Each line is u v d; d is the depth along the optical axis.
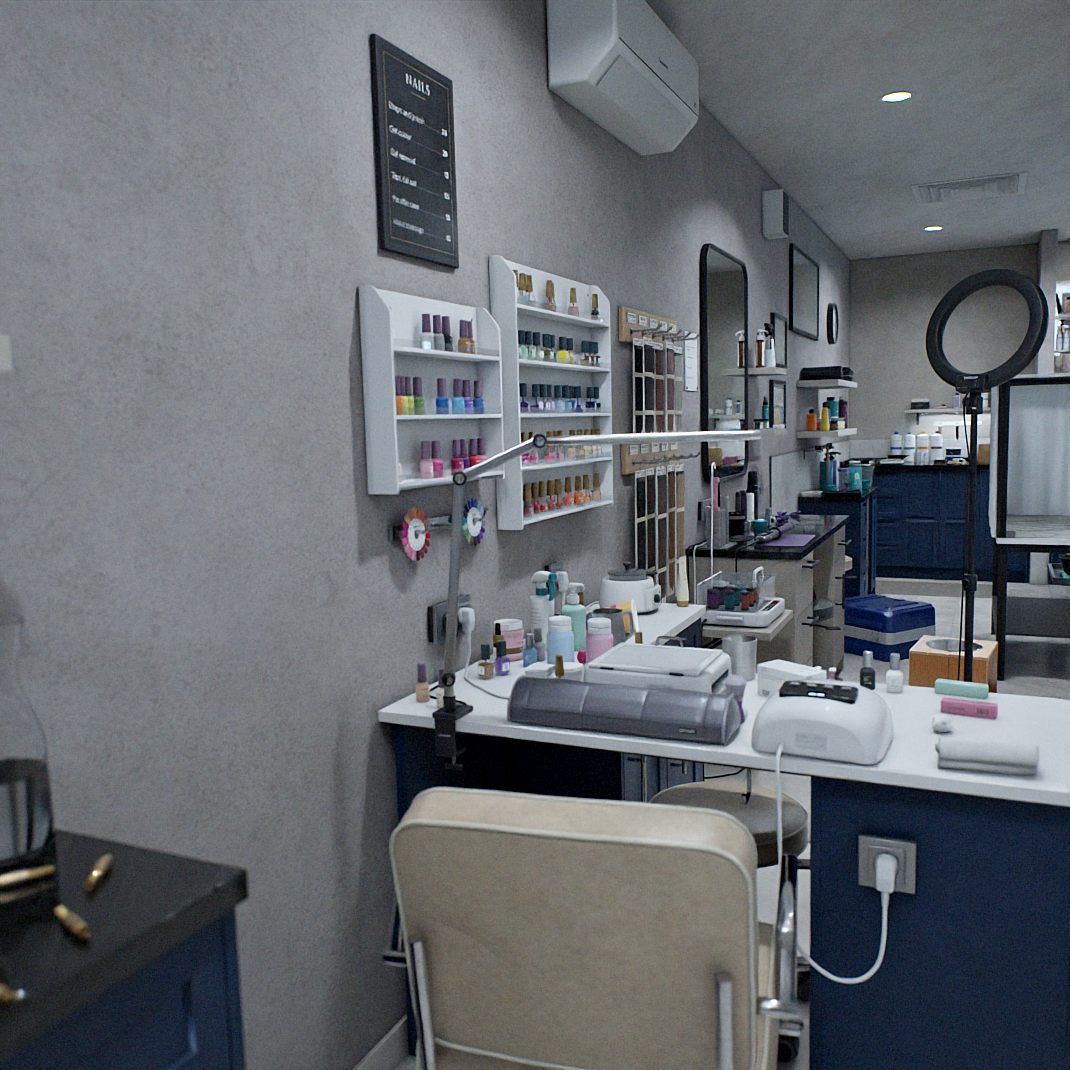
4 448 1.199
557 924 1.209
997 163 5.092
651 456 3.433
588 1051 1.263
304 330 1.717
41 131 1.236
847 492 6.112
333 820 1.827
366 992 1.940
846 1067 1.647
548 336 2.540
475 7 2.249
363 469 1.889
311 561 1.750
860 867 1.575
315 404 1.750
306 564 1.737
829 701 1.593
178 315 1.451
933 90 3.901
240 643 1.588
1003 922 1.515
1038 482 5.617
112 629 1.354
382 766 1.973
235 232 1.556
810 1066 1.673
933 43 3.401
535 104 2.553
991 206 6.172
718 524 3.834
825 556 4.629
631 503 3.313
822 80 3.748
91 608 1.322
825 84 3.794
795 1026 1.456
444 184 2.115
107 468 1.340
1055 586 7.231
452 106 2.139
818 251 6.711
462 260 2.222
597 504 2.831
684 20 3.144
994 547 5.685
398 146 1.949
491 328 2.248
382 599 1.959
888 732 1.632
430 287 2.098
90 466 1.315
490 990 1.276
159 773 1.438
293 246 1.685
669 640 2.624
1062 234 7.247
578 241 2.838
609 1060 1.259
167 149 1.424
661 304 3.562
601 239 3.004
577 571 2.890
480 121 2.284
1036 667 4.994
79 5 1.282
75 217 1.284
